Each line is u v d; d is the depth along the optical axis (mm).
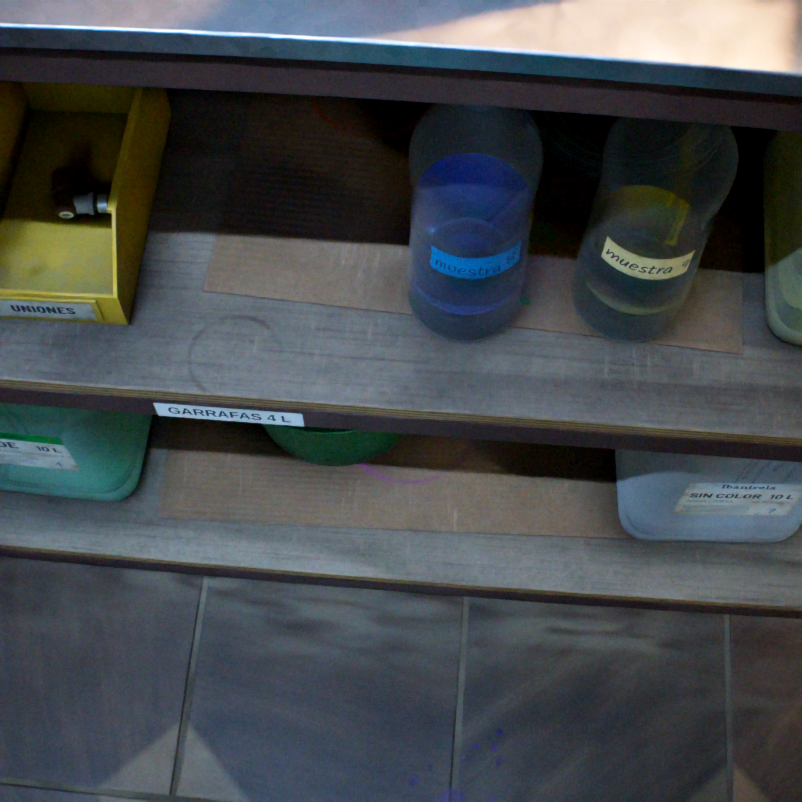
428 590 1210
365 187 906
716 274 872
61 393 845
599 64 490
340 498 1222
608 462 1242
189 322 852
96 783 1180
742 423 818
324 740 1203
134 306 858
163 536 1203
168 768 1188
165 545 1199
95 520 1210
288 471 1236
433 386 830
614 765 1192
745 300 863
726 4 501
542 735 1206
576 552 1198
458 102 527
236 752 1196
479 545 1201
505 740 1204
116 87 907
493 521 1212
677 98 511
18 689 1223
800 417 820
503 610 1267
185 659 1240
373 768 1190
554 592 1183
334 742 1202
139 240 864
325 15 496
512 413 820
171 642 1248
